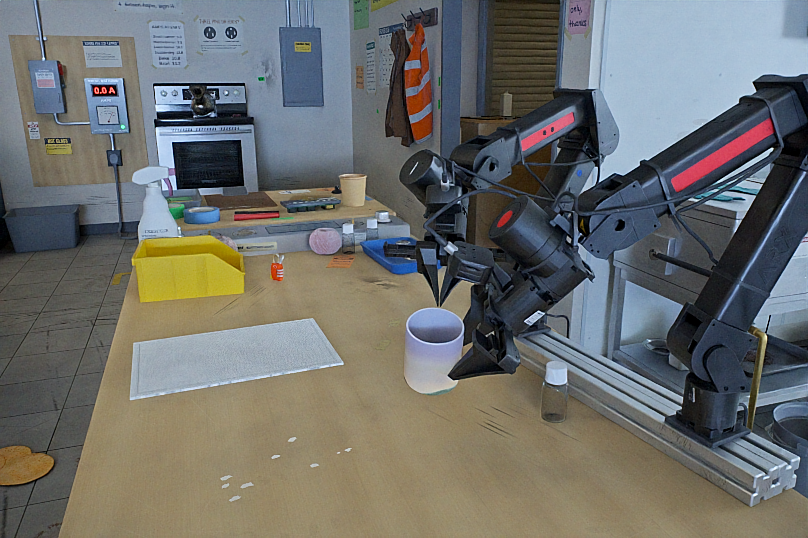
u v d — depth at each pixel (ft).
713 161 2.166
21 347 10.657
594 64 8.142
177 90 17.505
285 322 4.025
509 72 21.324
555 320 9.515
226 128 16.412
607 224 2.160
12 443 7.814
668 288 7.750
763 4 8.734
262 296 4.562
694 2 8.369
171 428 2.825
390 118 14.437
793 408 6.726
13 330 11.393
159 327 3.993
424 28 13.484
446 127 12.992
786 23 8.945
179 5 17.734
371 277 4.994
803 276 7.221
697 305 2.449
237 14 18.279
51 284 13.992
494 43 20.835
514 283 2.330
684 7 8.339
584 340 9.253
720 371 2.336
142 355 3.548
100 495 2.368
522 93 21.652
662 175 2.158
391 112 14.374
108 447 2.680
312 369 3.389
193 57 18.199
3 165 17.363
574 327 9.147
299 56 18.797
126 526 2.202
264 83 19.012
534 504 2.306
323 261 5.446
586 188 8.595
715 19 8.544
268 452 2.638
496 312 2.340
